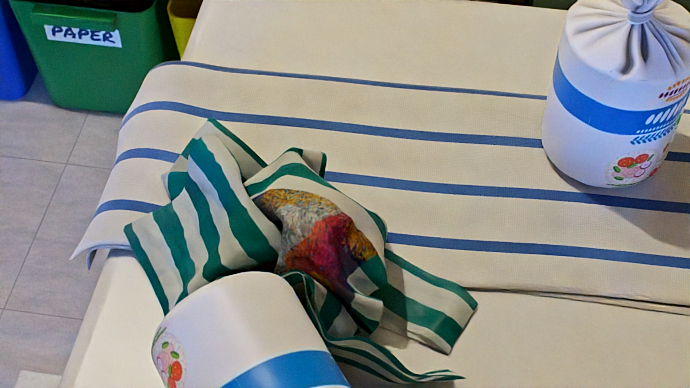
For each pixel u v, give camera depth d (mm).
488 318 747
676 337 736
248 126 855
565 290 756
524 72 891
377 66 898
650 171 801
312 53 908
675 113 757
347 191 813
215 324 630
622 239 783
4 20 1907
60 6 1818
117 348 735
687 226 790
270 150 839
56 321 1750
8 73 1990
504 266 768
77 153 1969
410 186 816
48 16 1809
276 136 848
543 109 863
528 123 853
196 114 860
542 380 717
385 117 859
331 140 845
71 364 731
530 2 1861
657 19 740
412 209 802
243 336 624
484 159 831
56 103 2032
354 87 880
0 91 2028
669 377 717
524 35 918
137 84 1947
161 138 839
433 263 771
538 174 821
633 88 722
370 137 846
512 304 753
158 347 649
